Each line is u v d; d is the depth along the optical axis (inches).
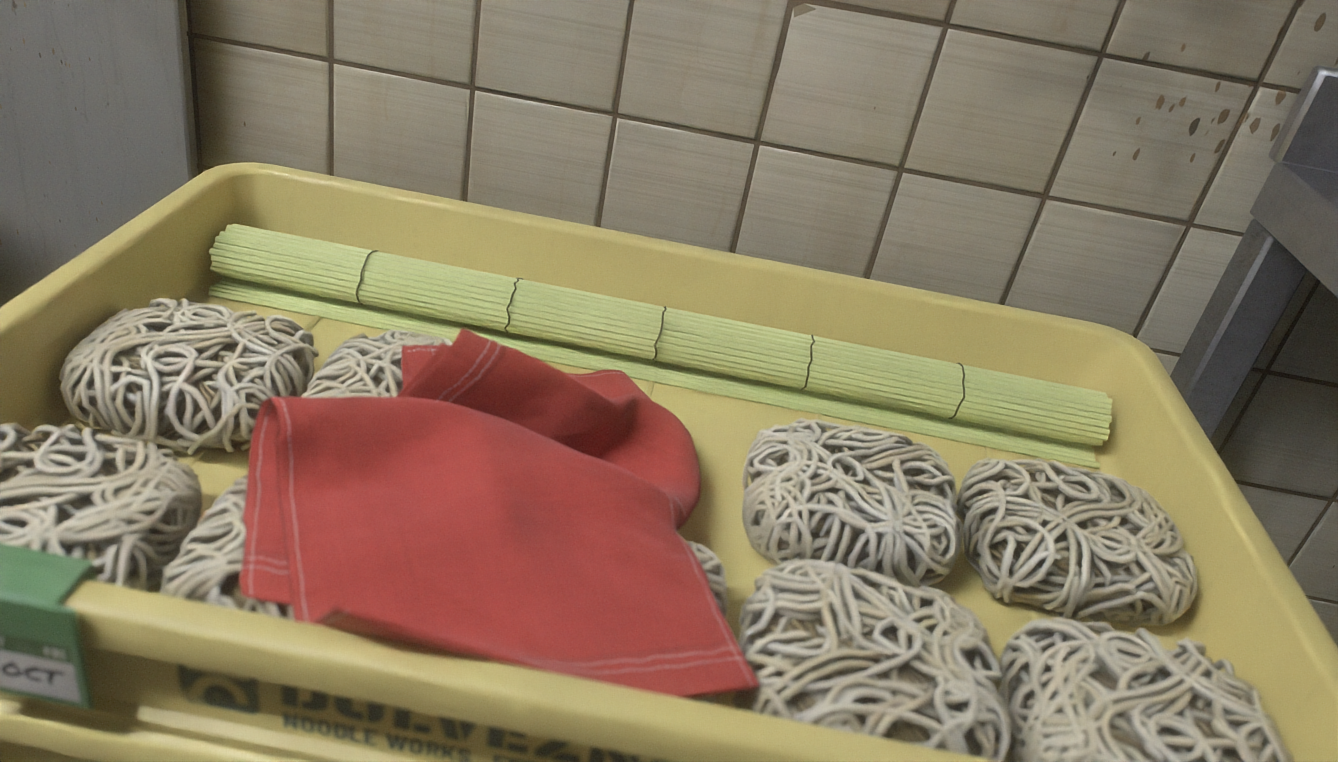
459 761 15.51
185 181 29.34
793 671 16.42
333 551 16.61
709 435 24.78
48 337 20.94
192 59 28.80
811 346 26.26
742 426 25.35
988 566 20.77
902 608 18.22
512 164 29.26
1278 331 29.17
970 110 26.96
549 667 15.29
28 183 29.97
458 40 27.58
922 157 27.76
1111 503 22.01
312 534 16.88
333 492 17.95
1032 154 27.39
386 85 28.47
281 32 28.04
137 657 15.14
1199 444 22.98
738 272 27.67
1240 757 16.82
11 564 14.50
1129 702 16.94
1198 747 16.35
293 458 17.83
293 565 16.33
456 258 28.43
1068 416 25.96
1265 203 25.87
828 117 27.48
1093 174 27.47
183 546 17.40
